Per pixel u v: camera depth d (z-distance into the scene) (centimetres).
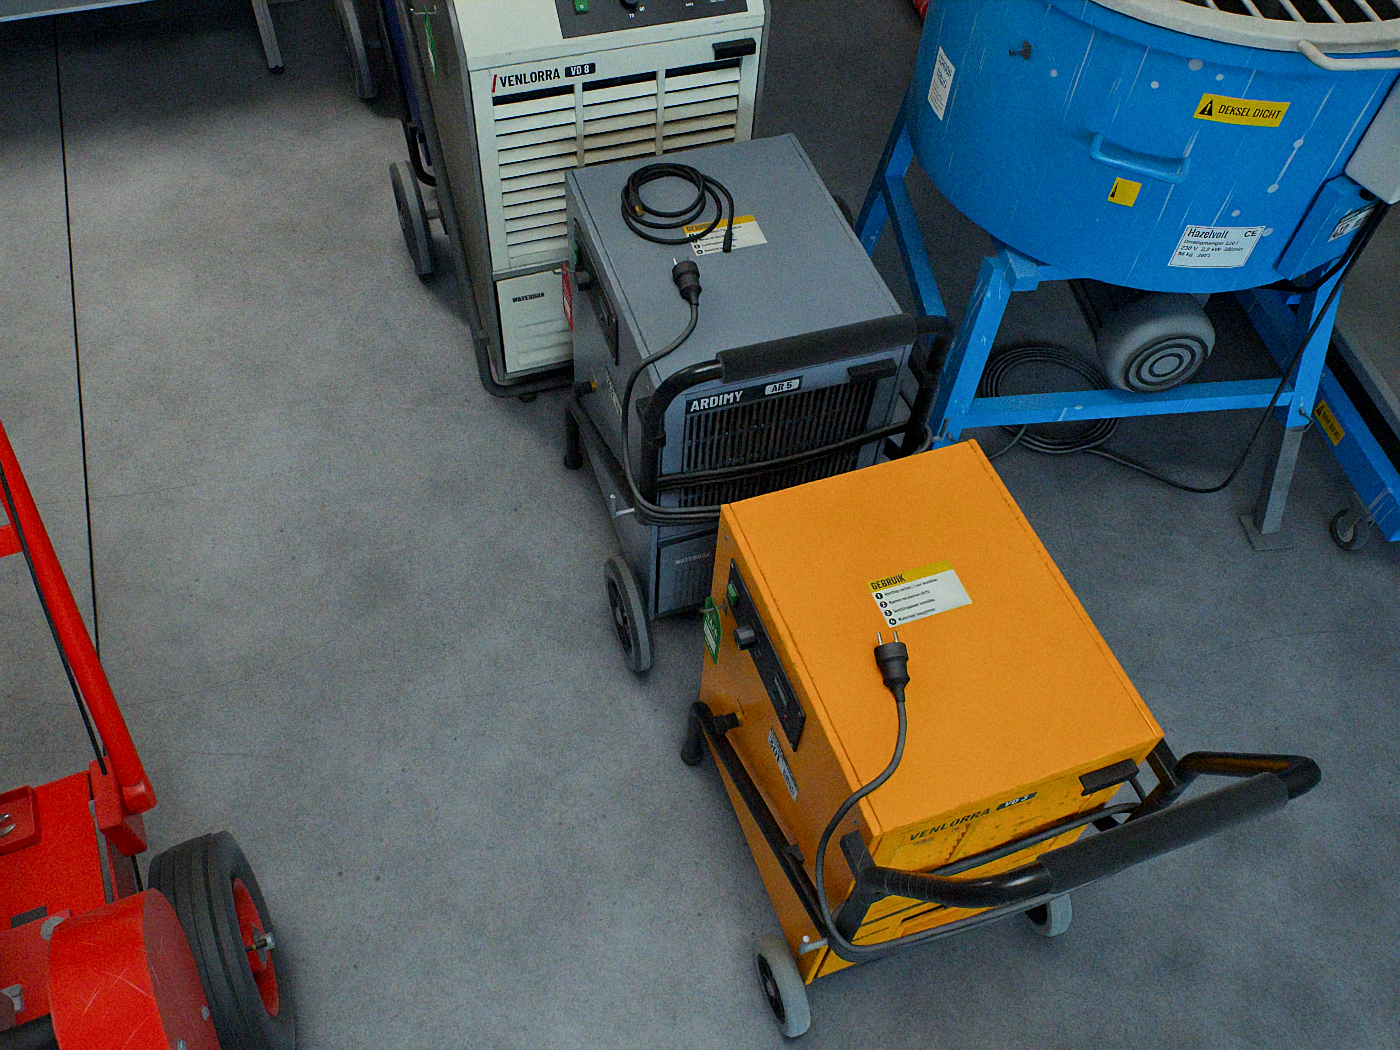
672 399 145.6
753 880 183.2
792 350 144.1
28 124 283.6
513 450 231.6
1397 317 248.2
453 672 202.0
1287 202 162.5
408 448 230.6
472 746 194.1
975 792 124.6
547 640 206.7
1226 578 222.2
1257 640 214.3
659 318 161.4
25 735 191.2
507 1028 168.6
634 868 183.4
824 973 165.9
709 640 161.7
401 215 250.6
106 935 117.8
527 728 196.5
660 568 188.7
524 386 236.8
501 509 223.0
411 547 216.8
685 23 181.1
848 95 308.0
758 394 161.3
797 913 160.6
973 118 172.2
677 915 179.4
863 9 333.0
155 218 266.1
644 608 189.9
